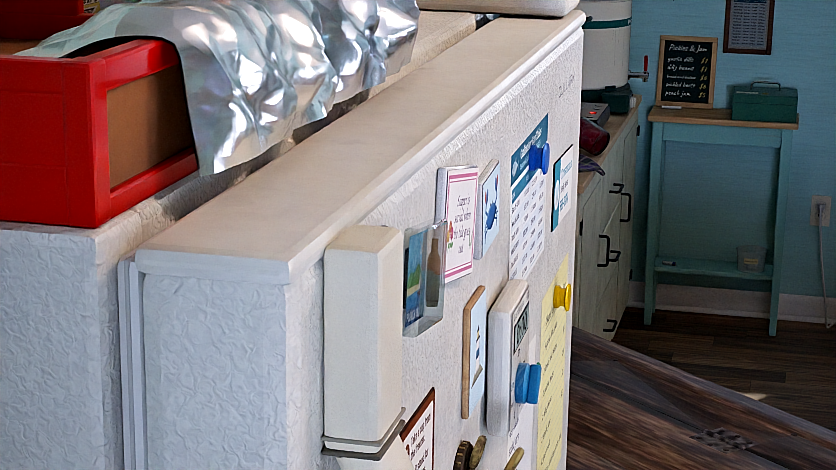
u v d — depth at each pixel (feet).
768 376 17.558
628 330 19.027
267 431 1.945
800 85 18.829
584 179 14.160
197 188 2.242
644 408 8.283
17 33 3.321
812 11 18.586
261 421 1.942
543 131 3.640
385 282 2.011
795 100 18.128
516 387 3.169
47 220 1.966
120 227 2.004
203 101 2.123
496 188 3.028
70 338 1.976
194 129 2.127
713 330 19.072
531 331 3.695
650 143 19.427
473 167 2.808
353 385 2.029
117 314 2.006
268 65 2.216
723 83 19.037
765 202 19.271
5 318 1.991
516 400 3.185
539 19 3.987
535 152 3.468
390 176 2.320
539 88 3.544
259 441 1.949
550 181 3.805
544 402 3.981
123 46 2.035
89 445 2.008
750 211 19.342
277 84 2.235
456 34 3.806
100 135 1.940
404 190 2.413
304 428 1.984
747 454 7.714
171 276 1.930
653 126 18.609
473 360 2.951
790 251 19.347
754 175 19.222
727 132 18.449
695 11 18.906
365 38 2.656
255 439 1.950
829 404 16.761
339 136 2.564
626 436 7.913
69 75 1.908
